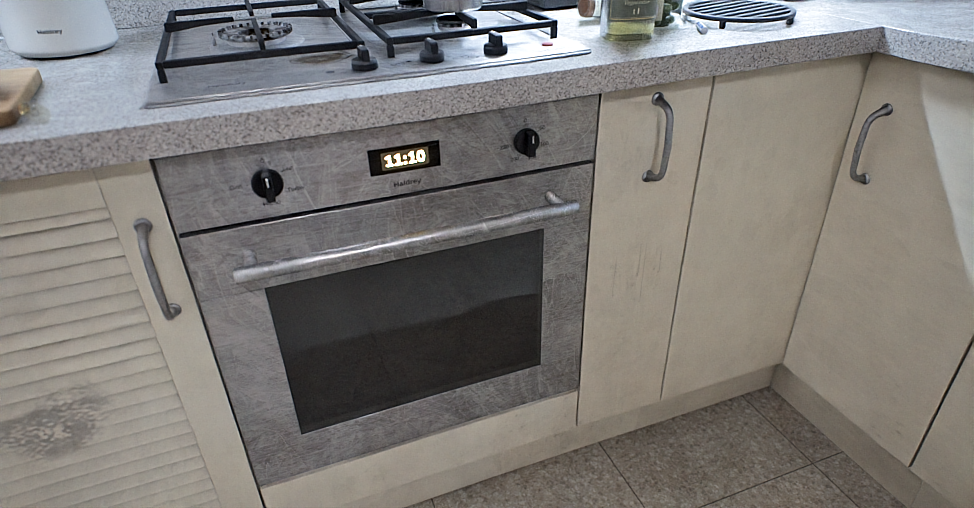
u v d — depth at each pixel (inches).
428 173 34.22
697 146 40.38
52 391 32.73
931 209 40.24
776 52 37.00
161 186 30.40
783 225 47.15
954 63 35.73
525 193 37.20
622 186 39.75
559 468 54.04
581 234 40.36
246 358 35.78
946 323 40.93
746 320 51.22
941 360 41.79
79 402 33.92
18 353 31.39
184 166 29.50
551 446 54.21
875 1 45.91
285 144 30.68
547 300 42.12
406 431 43.25
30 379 32.00
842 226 46.91
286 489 41.89
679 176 41.07
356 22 43.69
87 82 32.67
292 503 42.71
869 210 44.47
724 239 45.57
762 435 56.70
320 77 31.35
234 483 40.02
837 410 54.46
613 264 42.82
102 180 28.58
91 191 28.64
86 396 33.56
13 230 28.36
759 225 46.19
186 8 45.49
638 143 38.55
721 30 39.09
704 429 57.45
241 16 47.02
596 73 33.32
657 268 44.56
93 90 31.35
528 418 47.41
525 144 34.96
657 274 44.86
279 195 31.81
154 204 29.92
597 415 50.28
